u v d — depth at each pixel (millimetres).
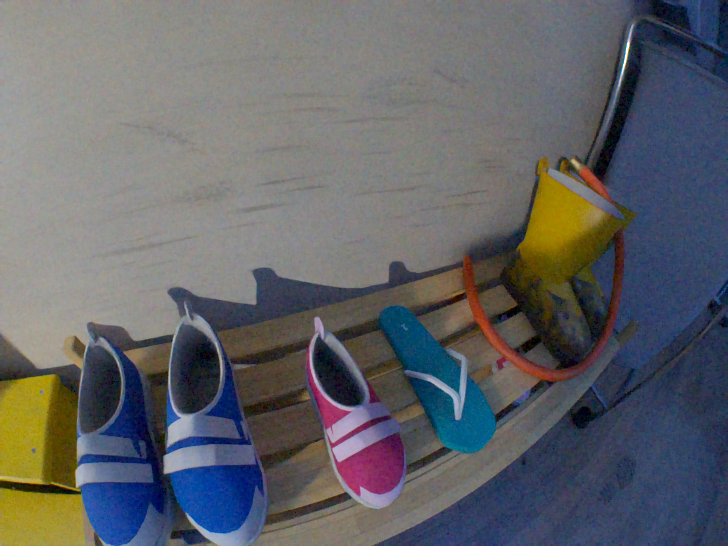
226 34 157
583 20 178
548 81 244
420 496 194
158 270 275
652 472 237
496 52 209
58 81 133
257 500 170
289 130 223
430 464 365
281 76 190
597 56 221
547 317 293
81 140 169
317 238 313
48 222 197
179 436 172
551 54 216
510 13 177
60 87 137
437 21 180
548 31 193
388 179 287
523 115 274
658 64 142
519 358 274
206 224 259
